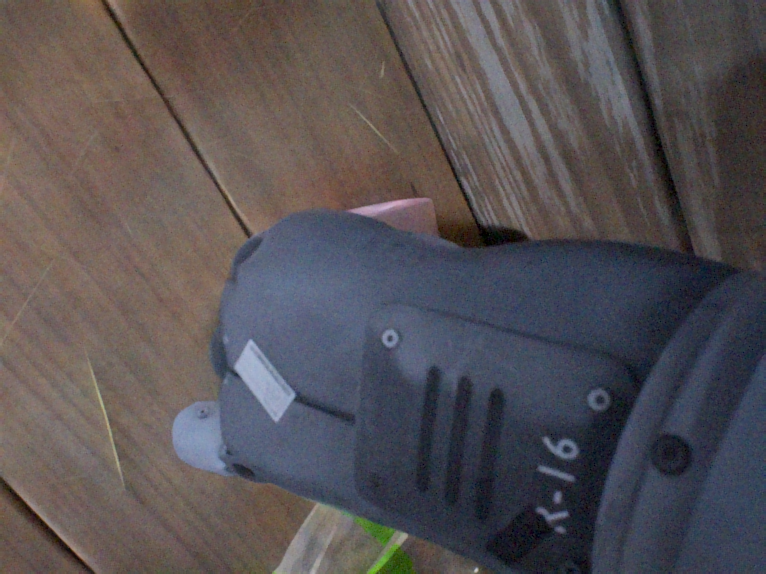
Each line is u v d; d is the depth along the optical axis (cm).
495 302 8.9
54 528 25.2
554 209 36.9
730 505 5.5
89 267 25.8
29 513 24.7
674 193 32.8
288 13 31.8
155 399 27.7
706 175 29.7
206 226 29.1
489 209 40.4
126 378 26.9
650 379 7.0
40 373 24.7
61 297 25.2
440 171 39.1
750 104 26.5
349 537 32.5
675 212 33.0
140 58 27.3
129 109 26.8
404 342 9.2
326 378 10.1
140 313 27.2
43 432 24.8
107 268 26.3
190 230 28.6
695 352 6.8
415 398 9.2
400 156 36.9
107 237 26.3
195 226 28.8
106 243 26.3
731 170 28.8
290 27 31.9
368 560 33.1
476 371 8.6
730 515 5.5
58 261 25.1
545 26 30.3
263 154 31.0
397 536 34.0
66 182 25.2
